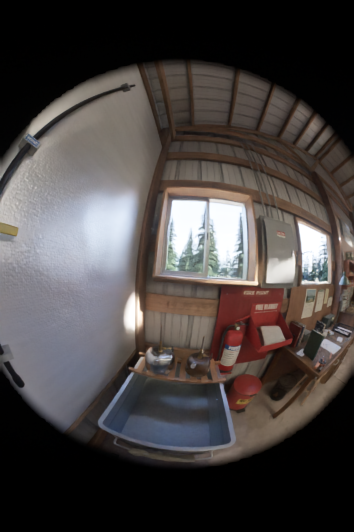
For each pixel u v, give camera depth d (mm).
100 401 295
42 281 156
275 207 834
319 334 319
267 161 878
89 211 305
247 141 922
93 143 183
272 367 635
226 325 792
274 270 672
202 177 939
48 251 174
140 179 614
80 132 104
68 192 194
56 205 169
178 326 878
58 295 208
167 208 880
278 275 665
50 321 162
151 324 901
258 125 673
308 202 785
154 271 740
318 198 717
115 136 254
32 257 125
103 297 428
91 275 358
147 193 770
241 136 817
